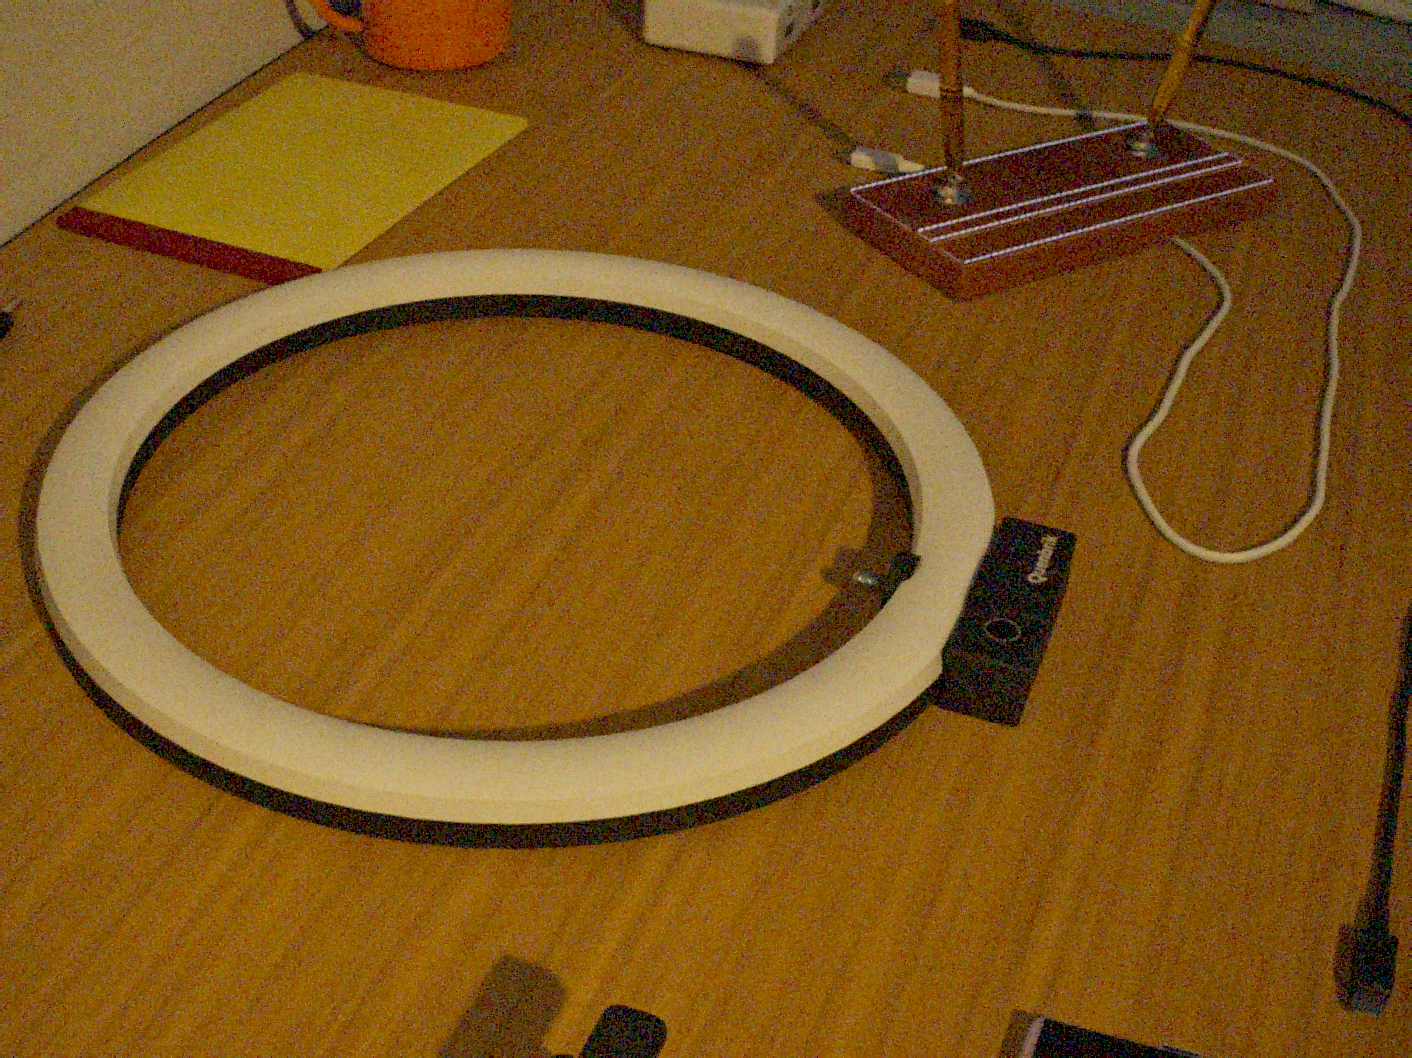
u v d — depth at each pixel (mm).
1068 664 556
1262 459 653
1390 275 781
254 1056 424
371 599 567
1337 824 502
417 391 663
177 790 495
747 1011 444
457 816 473
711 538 600
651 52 935
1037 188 786
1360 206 838
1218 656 561
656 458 635
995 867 486
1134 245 775
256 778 482
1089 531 612
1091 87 932
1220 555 598
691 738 490
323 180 789
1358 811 506
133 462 600
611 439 643
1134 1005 448
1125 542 608
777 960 458
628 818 479
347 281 681
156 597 562
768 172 823
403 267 691
